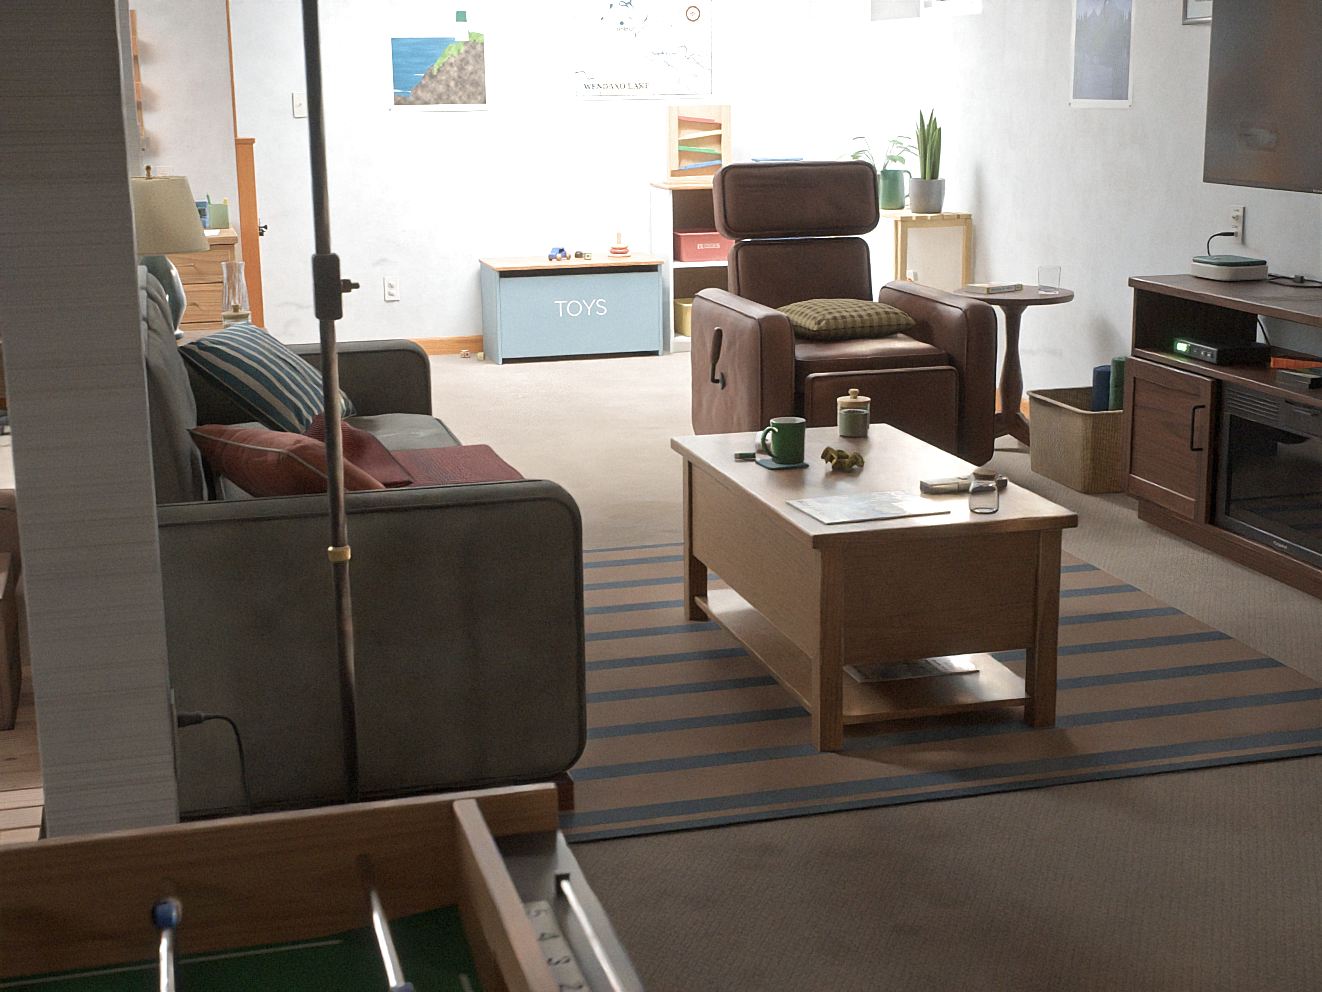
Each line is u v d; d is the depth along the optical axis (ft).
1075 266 22.226
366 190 29.168
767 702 13.333
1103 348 21.705
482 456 14.497
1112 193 21.248
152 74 25.097
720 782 11.853
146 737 8.755
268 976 4.807
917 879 10.447
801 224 21.568
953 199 25.480
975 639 12.530
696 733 12.731
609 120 29.935
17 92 8.016
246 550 10.525
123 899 4.858
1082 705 13.190
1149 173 20.431
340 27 28.550
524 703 11.147
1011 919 9.946
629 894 10.303
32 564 8.451
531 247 30.040
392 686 10.904
